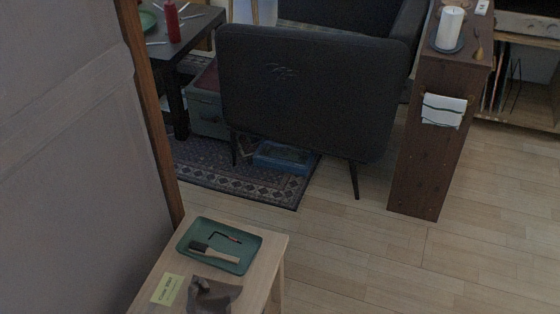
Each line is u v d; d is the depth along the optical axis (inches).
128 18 34.61
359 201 74.06
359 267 64.64
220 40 62.74
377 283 62.64
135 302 41.91
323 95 61.89
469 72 52.77
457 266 64.42
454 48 53.90
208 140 85.94
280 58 60.67
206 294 42.21
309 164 77.58
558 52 87.64
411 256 65.87
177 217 50.44
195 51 111.87
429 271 63.90
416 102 57.93
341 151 67.29
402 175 66.60
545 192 74.80
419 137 61.22
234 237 47.31
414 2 60.88
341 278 63.34
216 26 89.77
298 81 62.01
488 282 62.35
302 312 59.59
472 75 52.87
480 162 80.51
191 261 45.25
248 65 63.43
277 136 70.32
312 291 61.89
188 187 77.04
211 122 79.69
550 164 79.82
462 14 50.87
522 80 93.66
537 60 90.13
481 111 85.79
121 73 35.92
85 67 32.73
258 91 65.78
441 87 55.31
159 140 43.08
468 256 65.65
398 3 74.20
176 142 85.64
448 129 58.77
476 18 60.34
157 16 86.07
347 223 70.68
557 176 77.55
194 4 89.86
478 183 76.64
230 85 67.16
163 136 43.51
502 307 59.47
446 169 63.01
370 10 76.73
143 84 38.54
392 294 61.32
